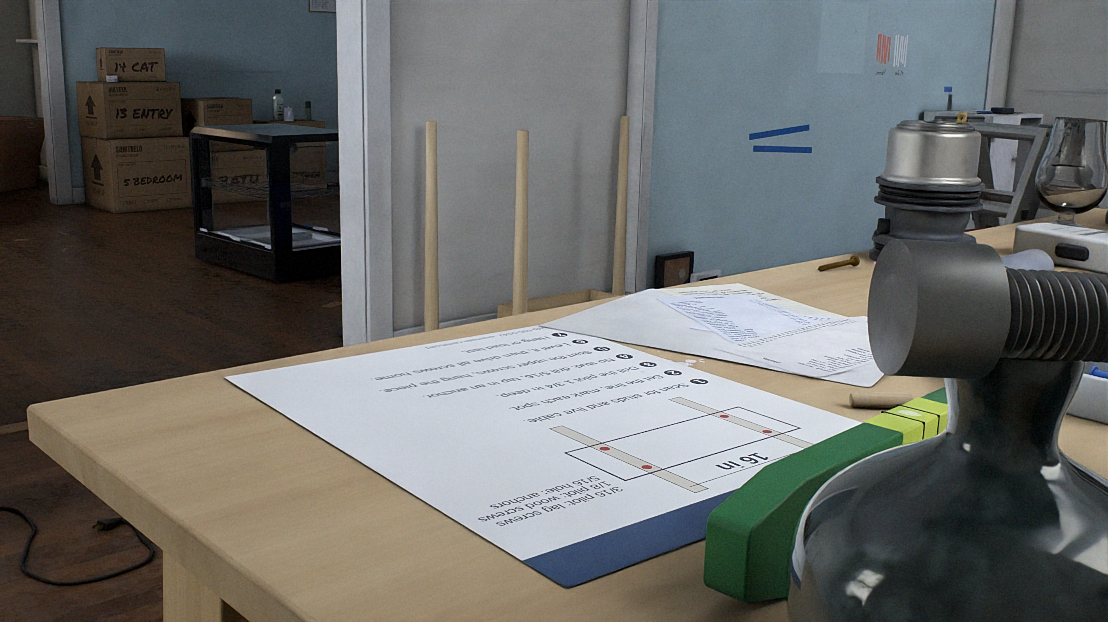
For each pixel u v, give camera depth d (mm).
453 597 339
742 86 4115
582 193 3755
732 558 323
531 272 3662
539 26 3483
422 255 3337
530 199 3597
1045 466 251
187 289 4228
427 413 510
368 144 3109
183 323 3709
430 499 412
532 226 3625
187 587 509
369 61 3060
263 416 501
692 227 4069
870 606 242
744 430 498
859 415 525
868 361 614
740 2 4015
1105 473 457
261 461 446
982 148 3554
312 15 7244
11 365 3172
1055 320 232
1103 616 227
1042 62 5611
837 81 4538
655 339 653
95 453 450
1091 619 226
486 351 619
